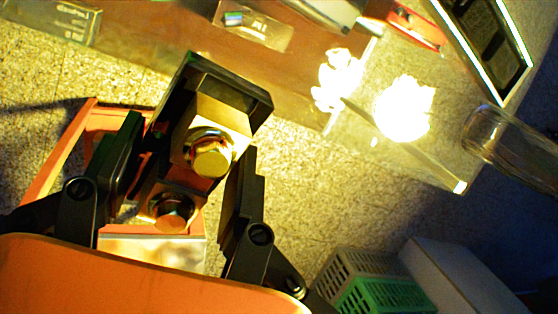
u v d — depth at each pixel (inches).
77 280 2.85
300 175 63.12
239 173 5.38
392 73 59.16
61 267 2.86
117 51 44.35
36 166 47.38
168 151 5.98
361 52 35.67
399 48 57.30
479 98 68.53
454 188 21.31
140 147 5.83
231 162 5.44
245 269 4.31
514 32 15.04
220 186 59.07
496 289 73.11
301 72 34.70
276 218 66.11
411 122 65.51
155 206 5.56
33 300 2.51
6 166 45.60
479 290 68.74
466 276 73.05
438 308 68.25
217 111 5.27
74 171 49.81
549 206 104.05
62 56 42.13
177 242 23.52
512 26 14.81
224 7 25.71
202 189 5.84
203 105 5.13
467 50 14.50
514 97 72.15
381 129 29.65
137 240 22.46
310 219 68.93
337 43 34.41
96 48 43.25
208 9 29.31
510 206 92.86
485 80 15.67
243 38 31.42
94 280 2.92
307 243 71.89
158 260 23.76
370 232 76.54
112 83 46.04
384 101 61.33
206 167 4.94
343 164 65.01
